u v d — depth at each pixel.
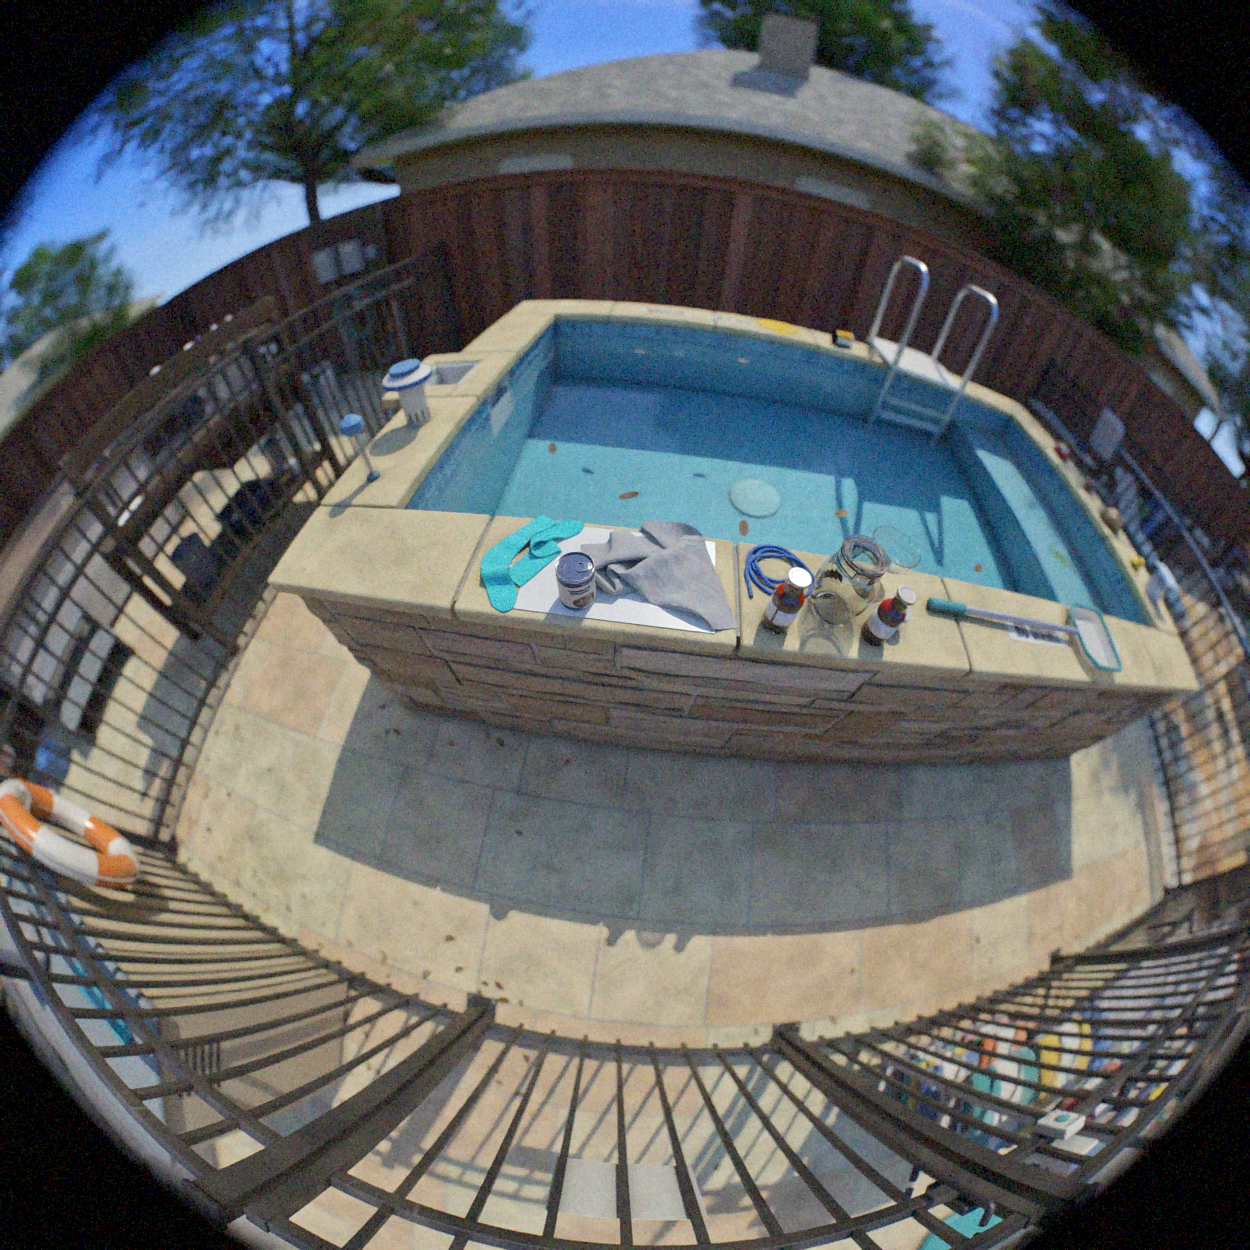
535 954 1.129
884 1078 0.531
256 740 1.442
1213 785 1.151
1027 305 2.110
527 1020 0.980
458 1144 0.608
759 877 1.316
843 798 1.486
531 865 1.315
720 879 1.314
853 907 1.229
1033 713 1.047
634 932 1.197
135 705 1.388
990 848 1.304
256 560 2.063
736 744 1.447
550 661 1.054
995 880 1.214
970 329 2.533
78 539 1.235
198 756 1.332
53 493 1.181
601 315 2.016
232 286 2.458
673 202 2.287
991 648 0.840
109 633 0.834
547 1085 0.829
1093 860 1.154
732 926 1.212
